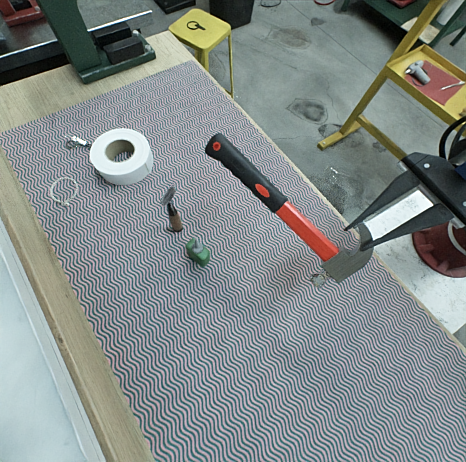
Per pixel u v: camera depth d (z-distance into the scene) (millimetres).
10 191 586
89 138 709
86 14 913
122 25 797
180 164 695
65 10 633
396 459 478
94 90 780
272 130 1930
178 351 522
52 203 628
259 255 611
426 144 1977
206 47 1269
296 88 2123
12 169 659
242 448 469
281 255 615
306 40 2375
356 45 2392
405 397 517
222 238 621
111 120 738
